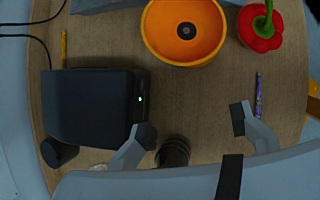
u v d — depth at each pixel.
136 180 0.090
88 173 0.113
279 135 0.280
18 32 0.337
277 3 0.216
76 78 0.249
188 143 0.334
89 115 0.262
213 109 0.319
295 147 0.057
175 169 0.085
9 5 0.272
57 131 0.281
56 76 0.253
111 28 0.347
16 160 0.379
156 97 0.351
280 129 0.277
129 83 0.253
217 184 0.068
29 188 0.417
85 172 0.115
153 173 0.089
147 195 0.081
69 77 0.249
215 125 0.325
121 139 0.268
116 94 0.251
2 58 0.308
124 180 0.094
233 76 0.292
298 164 0.051
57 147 0.375
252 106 0.291
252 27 0.196
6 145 0.347
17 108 0.384
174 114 0.347
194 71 0.315
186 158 0.290
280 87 0.261
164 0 0.202
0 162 0.319
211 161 0.344
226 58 0.288
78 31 0.375
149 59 0.337
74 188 0.108
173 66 0.326
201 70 0.310
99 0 0.276
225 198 0.058
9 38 0.313
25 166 0.412
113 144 0.272
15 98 0.374
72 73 0.247
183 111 0.340
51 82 0.264
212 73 0.304
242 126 0.098
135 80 0.271
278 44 0.182
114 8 0.315
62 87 0.254
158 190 0.080
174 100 0.341
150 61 0.338
